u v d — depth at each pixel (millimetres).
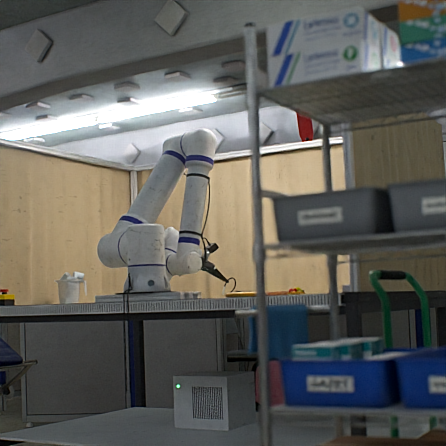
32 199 4239
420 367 1708
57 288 4332
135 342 4843
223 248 4668
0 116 13454
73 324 5757
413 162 3576
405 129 3503
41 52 9034
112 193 4832
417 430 3525
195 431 3778
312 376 1834
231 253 4643
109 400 5702
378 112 2189
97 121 13724
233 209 4662
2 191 4040
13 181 4122
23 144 4150
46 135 15397
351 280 2885
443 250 3869
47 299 4272
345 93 1988
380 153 3154
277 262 4482
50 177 4372
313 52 1898
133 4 8500
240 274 4608
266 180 4563
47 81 9076
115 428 3949
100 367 5726
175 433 3736
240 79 12087
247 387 3961
